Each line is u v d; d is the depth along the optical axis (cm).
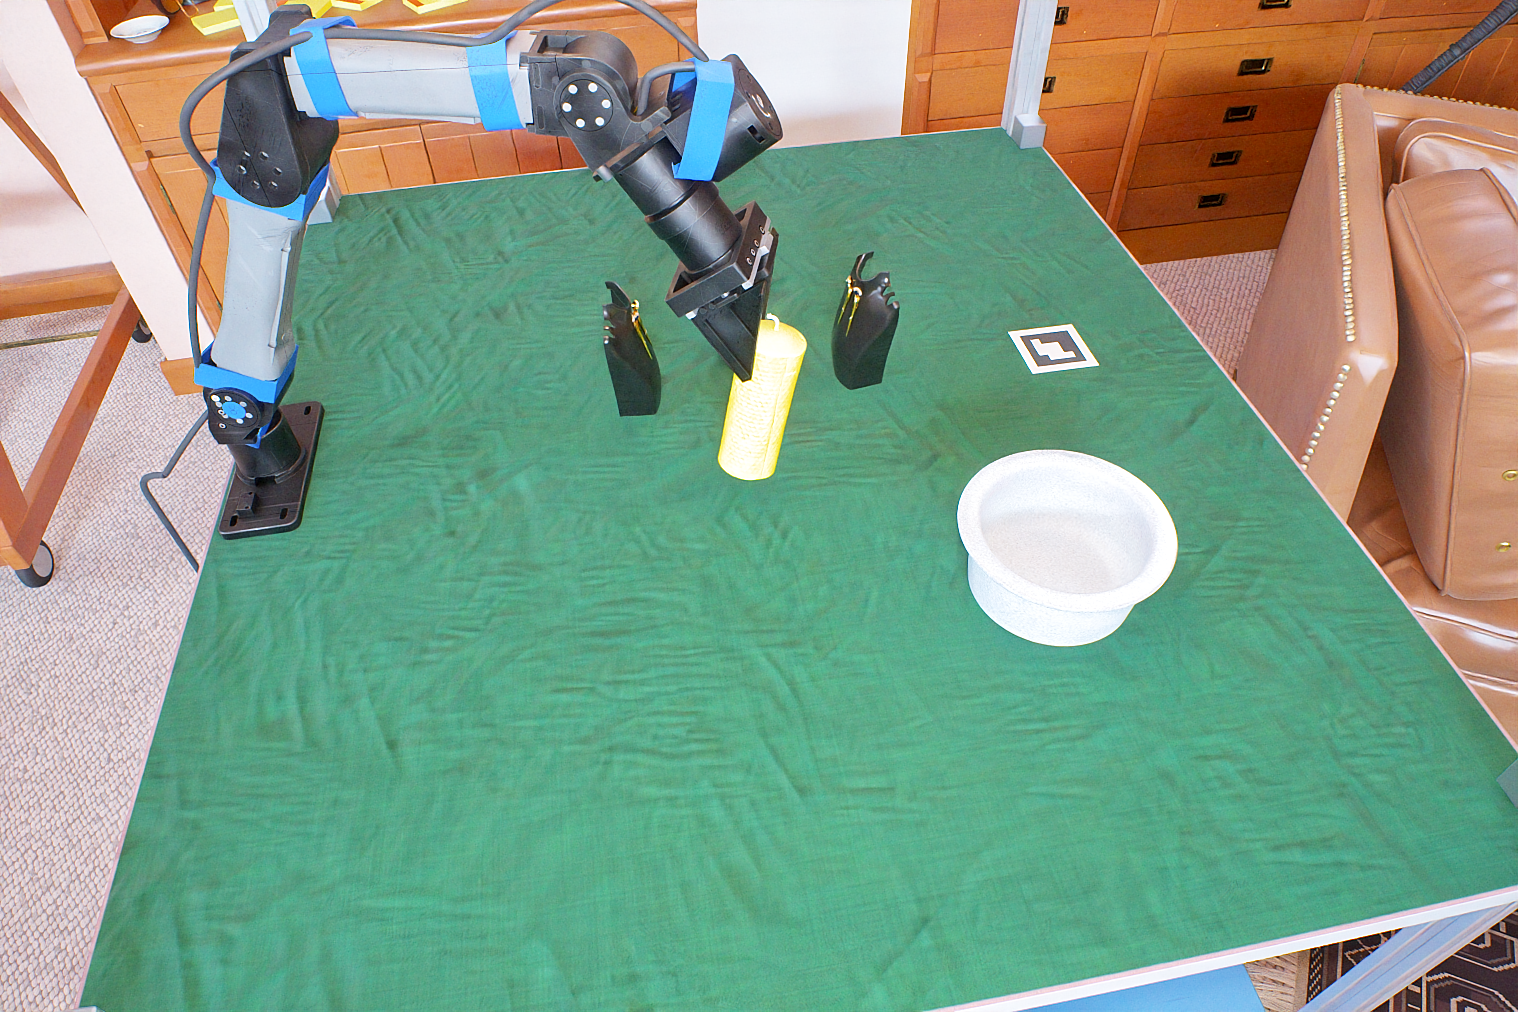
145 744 159.2
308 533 92.1
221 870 69.0
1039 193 133.1
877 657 80.6
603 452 98.9
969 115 212.1
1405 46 218.1
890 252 123.5
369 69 65.9
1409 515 130.7
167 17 182.8
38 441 213.9
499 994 62.8
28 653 172.8
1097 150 224.1
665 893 67.3
